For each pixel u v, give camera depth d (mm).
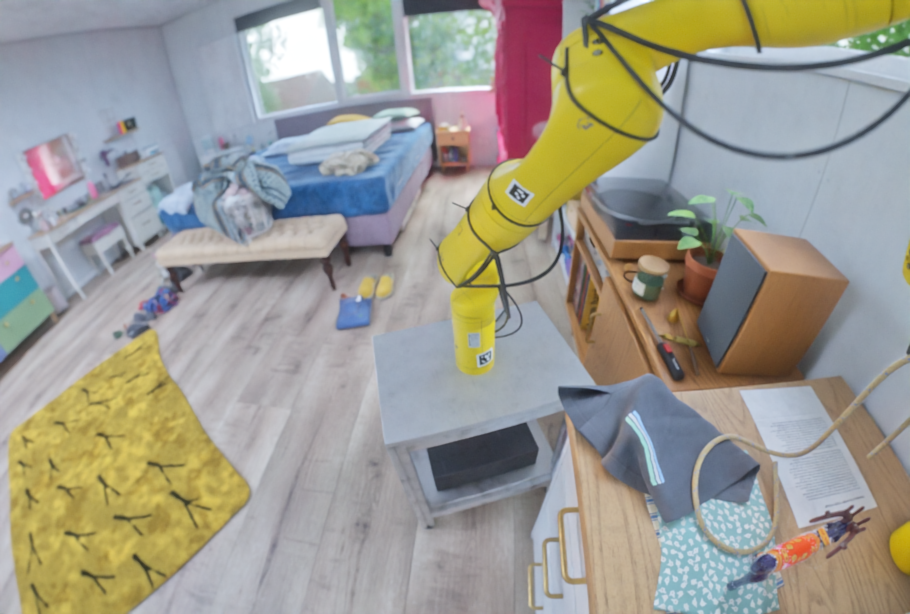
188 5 2811
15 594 575
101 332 1989
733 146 154
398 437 669
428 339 895
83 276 2682
